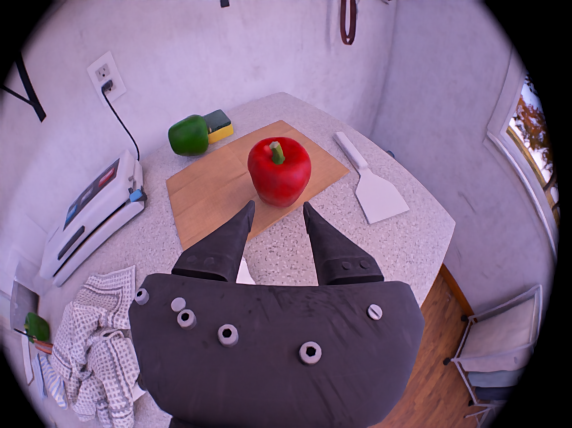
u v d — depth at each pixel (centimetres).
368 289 5.5
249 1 24.4
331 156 29.2
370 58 56.6
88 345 11.6
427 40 33.8
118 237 25.1
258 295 5.6
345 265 7.0
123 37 16.0
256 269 20.5
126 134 31.9
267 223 23.2
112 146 30.9
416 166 85.4
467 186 53.3
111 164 25.7
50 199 21.7
